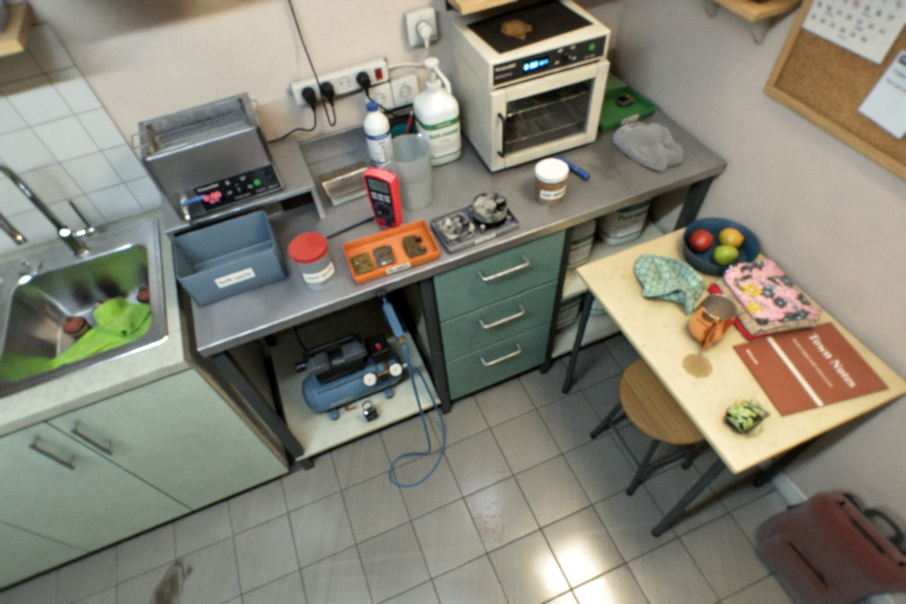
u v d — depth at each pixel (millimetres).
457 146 1537
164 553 1803
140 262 1503
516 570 1681
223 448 1564
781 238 1401
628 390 1551
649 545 1694
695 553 1669
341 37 1402
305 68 1426
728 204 1536
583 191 1441
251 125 1208
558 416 1995
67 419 1215
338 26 1378
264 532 1819
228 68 1352
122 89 1294
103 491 1491
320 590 1692
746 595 1587
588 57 1343
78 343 1471
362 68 1447
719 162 1468
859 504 1402
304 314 1263
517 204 1430
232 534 1826
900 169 1049
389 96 1544
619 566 1666
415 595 1660
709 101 1467
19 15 1050
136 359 1211
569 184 1463
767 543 1570
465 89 1484
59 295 1480
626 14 1657
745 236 1456
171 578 1751
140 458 1440
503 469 1887
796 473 1667
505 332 1719
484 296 1517
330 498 1873
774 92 1250
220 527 1842
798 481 1672
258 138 1226
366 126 1464
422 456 1944
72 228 1408
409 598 1657
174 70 1307
